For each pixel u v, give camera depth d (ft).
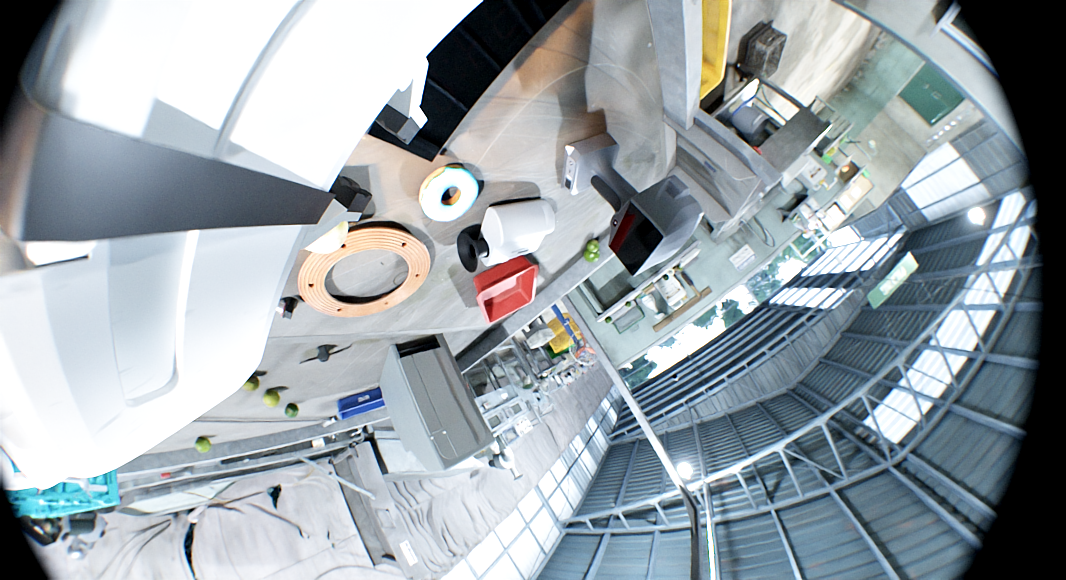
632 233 1.239
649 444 21.949
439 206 1.211
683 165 2.092
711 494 11.118
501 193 1.501
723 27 1.471
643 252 1.230
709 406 20.323
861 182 7.198
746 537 6.919
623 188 1.335
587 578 8.894
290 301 1.240
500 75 0.856
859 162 8.186
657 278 5.850
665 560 8.273
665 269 5.438
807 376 14.703
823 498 5.715
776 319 21.797
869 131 7.219
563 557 11.482
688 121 1.302
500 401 11.215
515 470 11.518
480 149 1.152
